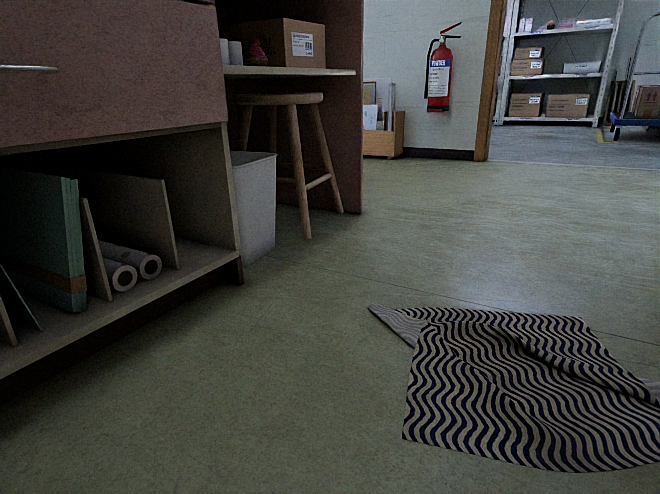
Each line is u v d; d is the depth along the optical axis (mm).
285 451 565
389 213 1578
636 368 708
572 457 545
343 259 1175
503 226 1405
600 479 516
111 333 809
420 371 710
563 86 4422
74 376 726
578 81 4343
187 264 928
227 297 981
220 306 941
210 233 1023
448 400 645
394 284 1022
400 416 618
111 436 598
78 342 754
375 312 877
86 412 644
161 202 848
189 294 969
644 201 1637
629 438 571
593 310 886
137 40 674
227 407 645
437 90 2389
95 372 734
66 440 594
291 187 1711
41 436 603
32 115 563
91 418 632
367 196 1824
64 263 712
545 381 681
